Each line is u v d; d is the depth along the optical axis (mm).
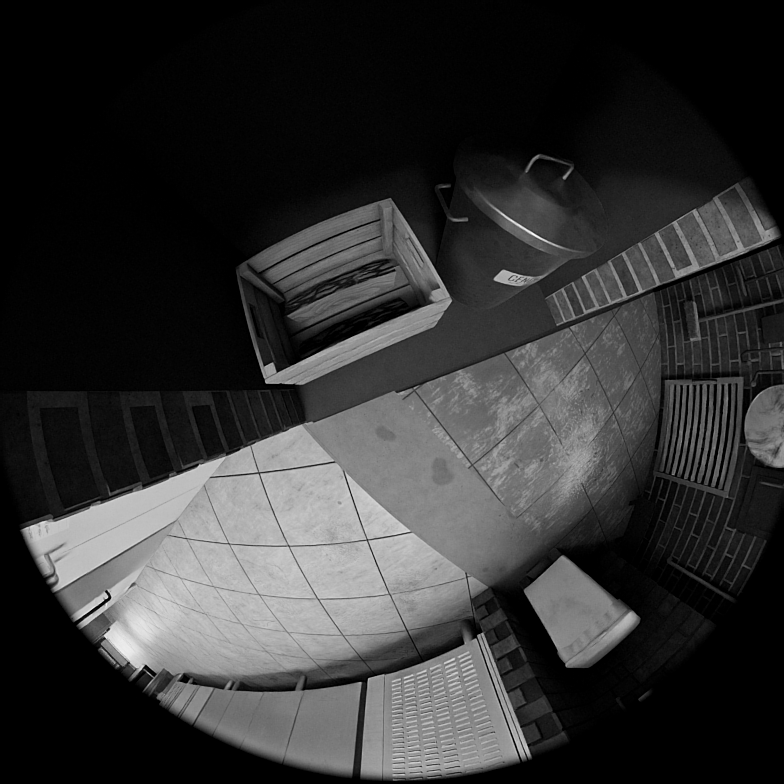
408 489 615
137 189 124
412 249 444
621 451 638
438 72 166
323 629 573
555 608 393
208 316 303
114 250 112
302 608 579
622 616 207
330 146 292
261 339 412
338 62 124
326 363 462
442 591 600
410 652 574
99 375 98
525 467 626
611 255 329
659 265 226
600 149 199
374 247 570
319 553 598
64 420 55
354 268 597
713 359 376
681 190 110
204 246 309
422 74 169
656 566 390
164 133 102
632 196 206
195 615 536
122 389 124
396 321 394
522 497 621
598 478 631
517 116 266
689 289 467
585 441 636
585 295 455
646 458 641
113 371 116
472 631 517
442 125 296
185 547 572
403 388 634
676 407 550
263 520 599
